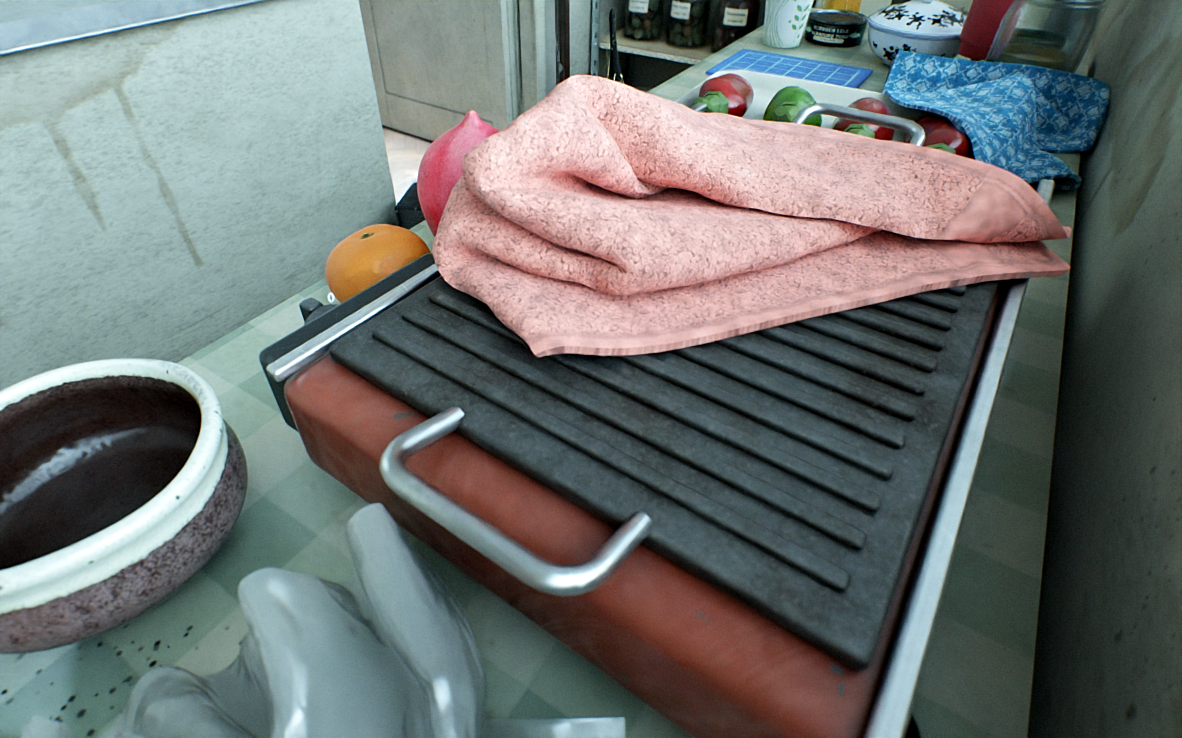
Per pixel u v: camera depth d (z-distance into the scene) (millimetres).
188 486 233
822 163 333
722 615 181
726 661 173
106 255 1272
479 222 276
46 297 1210
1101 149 599
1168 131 413
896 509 200
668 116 301
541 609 217
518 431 225
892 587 180
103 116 1181
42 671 240
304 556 278
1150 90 508
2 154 1077
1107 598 237
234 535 286
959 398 242
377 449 234
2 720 227
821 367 252
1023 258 310
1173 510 219
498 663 243
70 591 214
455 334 262
